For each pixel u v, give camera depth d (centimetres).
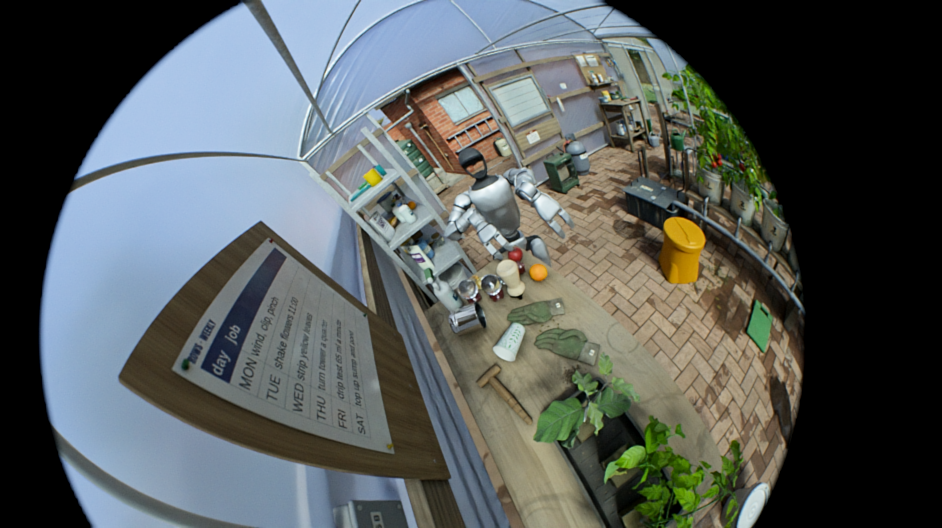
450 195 392.9
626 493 31.4
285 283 38.8
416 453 40.8
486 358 77.7
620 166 176.6
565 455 44.0
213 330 19.9
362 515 20.8
